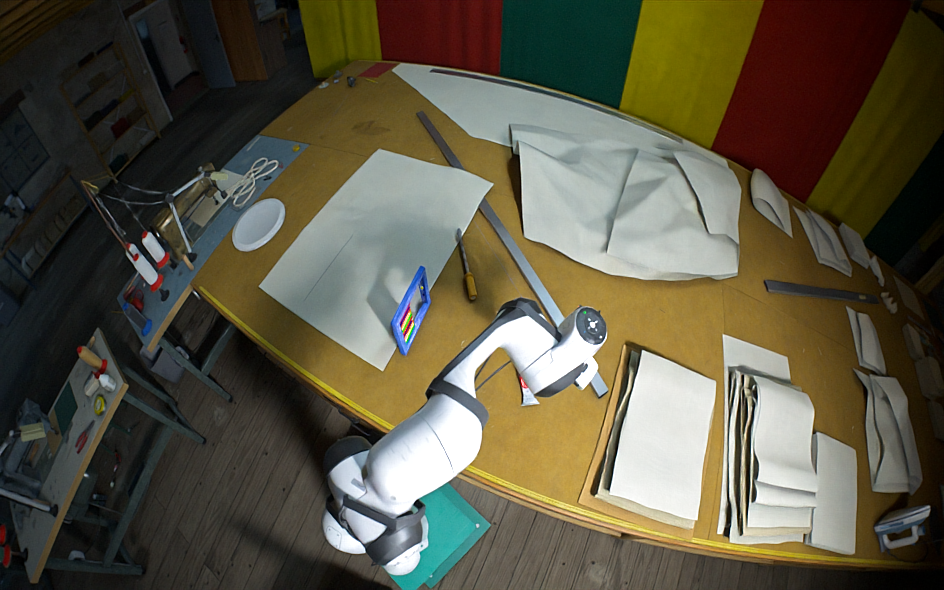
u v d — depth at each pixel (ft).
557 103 7.010
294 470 5.189
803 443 2.521
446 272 4.364
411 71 7.968
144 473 3.597
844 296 4.165
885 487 2.113
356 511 1.406
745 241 4.886
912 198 5.009
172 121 14.305
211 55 14.184
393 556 1.335
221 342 5.327
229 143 11.558
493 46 10.183
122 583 2.899
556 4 8.354
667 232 4.349
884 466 2.172
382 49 11.730
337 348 3.738
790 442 2.568
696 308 4.100
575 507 2.834
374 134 6.195
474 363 1.832
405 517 1.400
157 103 12.899
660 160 5.562
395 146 5.931
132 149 11.579
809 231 5.154
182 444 5.041
